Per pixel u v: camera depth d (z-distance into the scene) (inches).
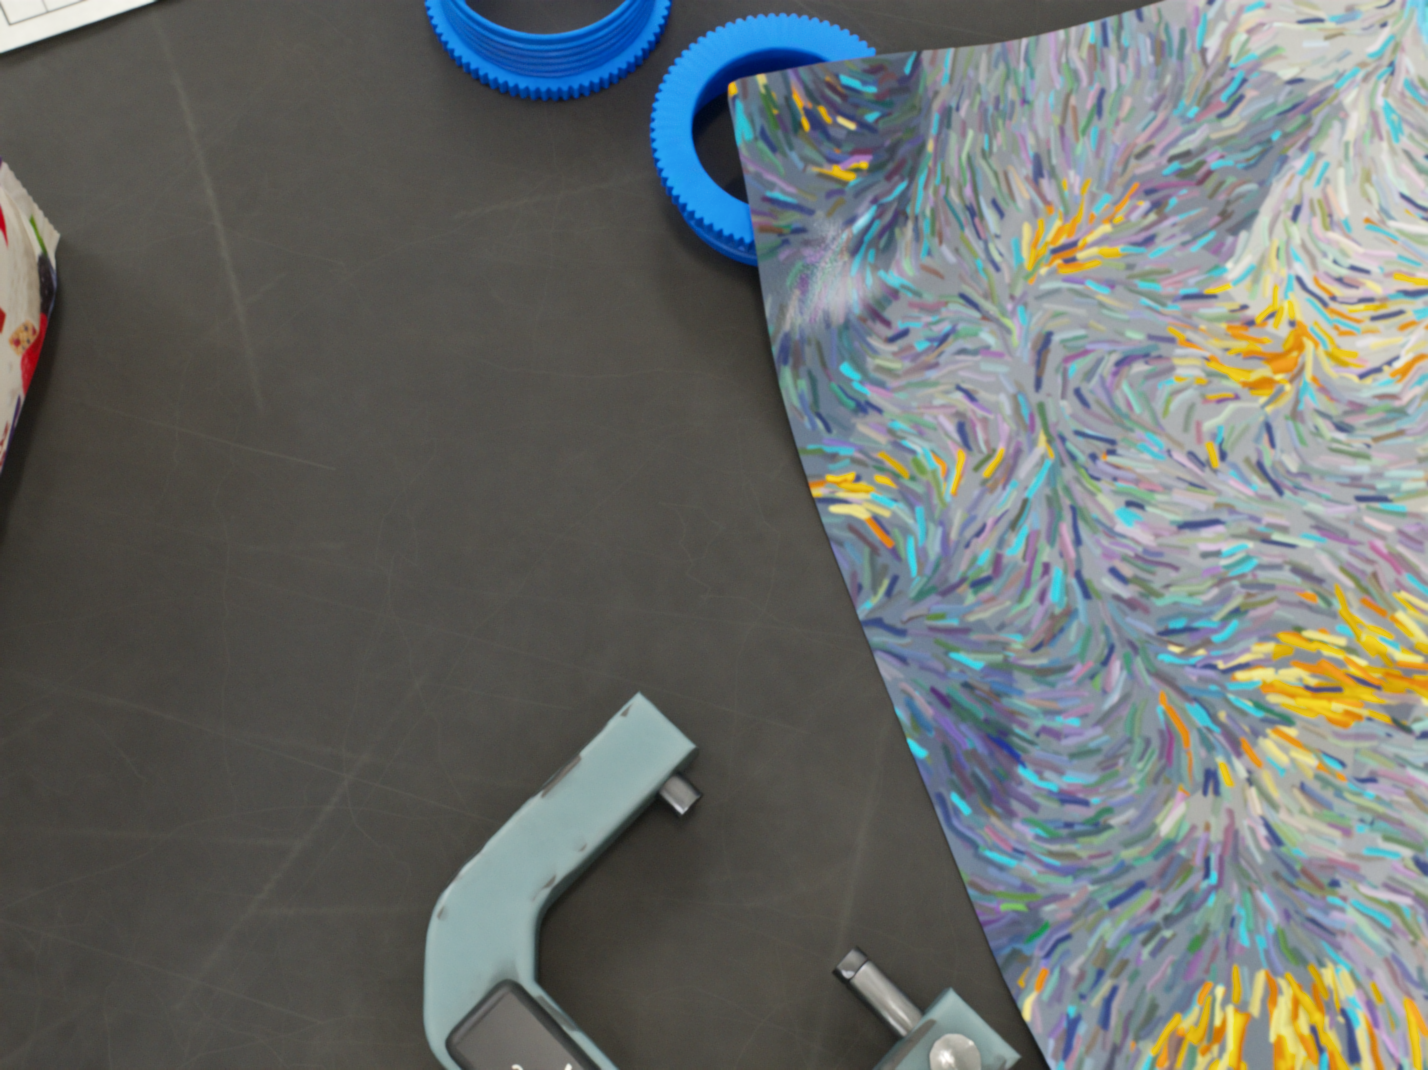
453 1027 11.10
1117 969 11.92
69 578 12.63
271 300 13.34
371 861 12.05
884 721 12.44
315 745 12.29
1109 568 12.81
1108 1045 11.71
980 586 12.74
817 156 12.78
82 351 13.17
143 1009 11.73
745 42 13.40
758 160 12.65
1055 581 12.77
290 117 13.83
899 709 12.44
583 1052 11.06
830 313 13.04
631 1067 11.67
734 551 12.81
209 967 11.82
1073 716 12.46
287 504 12.84
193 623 12.55
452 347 13.26
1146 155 13.88
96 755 12.24
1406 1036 11.84
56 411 13.02
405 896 11.98
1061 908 12.04
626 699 12.45
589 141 13.84
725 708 12.44
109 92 13.85
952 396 13.20
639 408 13.14
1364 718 12.51
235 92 13.89
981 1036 11.22
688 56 13.35
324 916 11.93
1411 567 12.87
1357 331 13.45
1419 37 14.25
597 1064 11.11
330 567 12.70
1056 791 12.29
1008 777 12.31
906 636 12.61
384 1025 11.72
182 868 12.01
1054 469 13.04
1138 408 13.21
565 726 12.37
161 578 12.64
